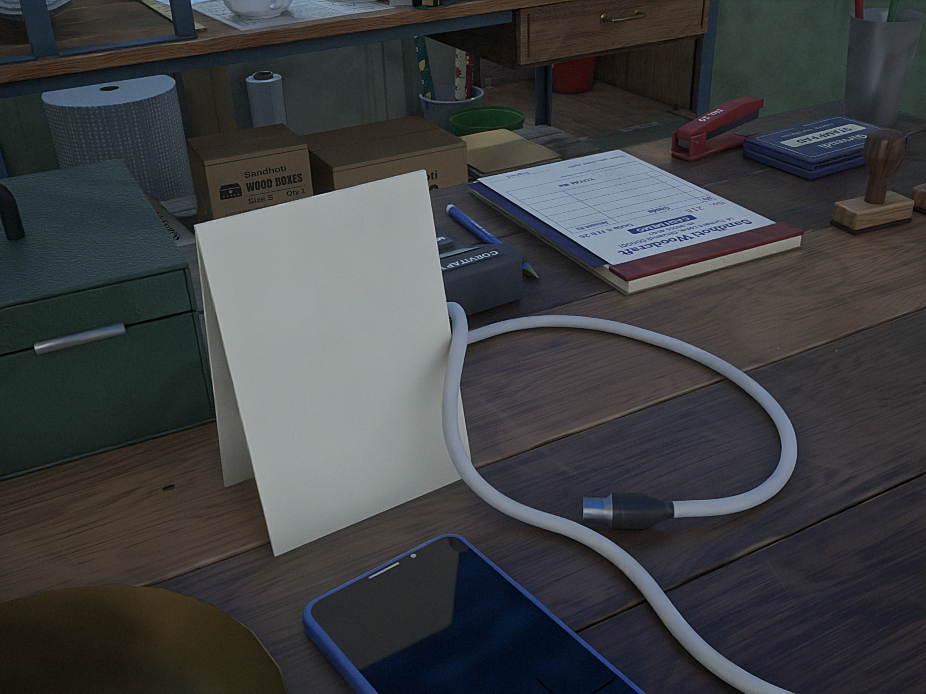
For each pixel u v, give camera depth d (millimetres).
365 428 422
